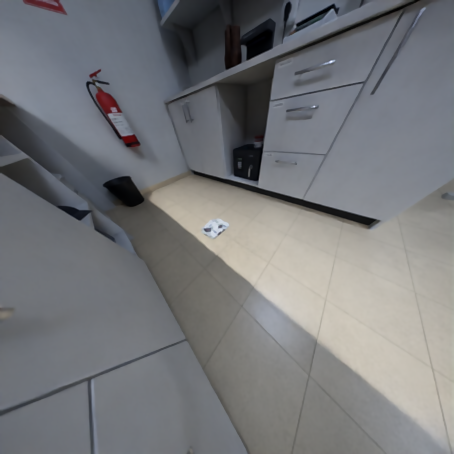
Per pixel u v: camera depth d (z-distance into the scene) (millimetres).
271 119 727
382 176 567
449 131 406
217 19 914
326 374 364
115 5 841
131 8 892
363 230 747
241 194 1261
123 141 1118
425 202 874
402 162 506
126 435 125
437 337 395
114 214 1234
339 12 601
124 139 1094
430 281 512
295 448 289
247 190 1314
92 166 1100
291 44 502
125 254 487
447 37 333
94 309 200
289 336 433
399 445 280
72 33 775
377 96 455
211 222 944
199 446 177
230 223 933
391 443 282
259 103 1047
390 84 425
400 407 313
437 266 552
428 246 627
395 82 417
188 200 1288
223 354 418
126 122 1046
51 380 112
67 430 100
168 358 256
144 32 984
